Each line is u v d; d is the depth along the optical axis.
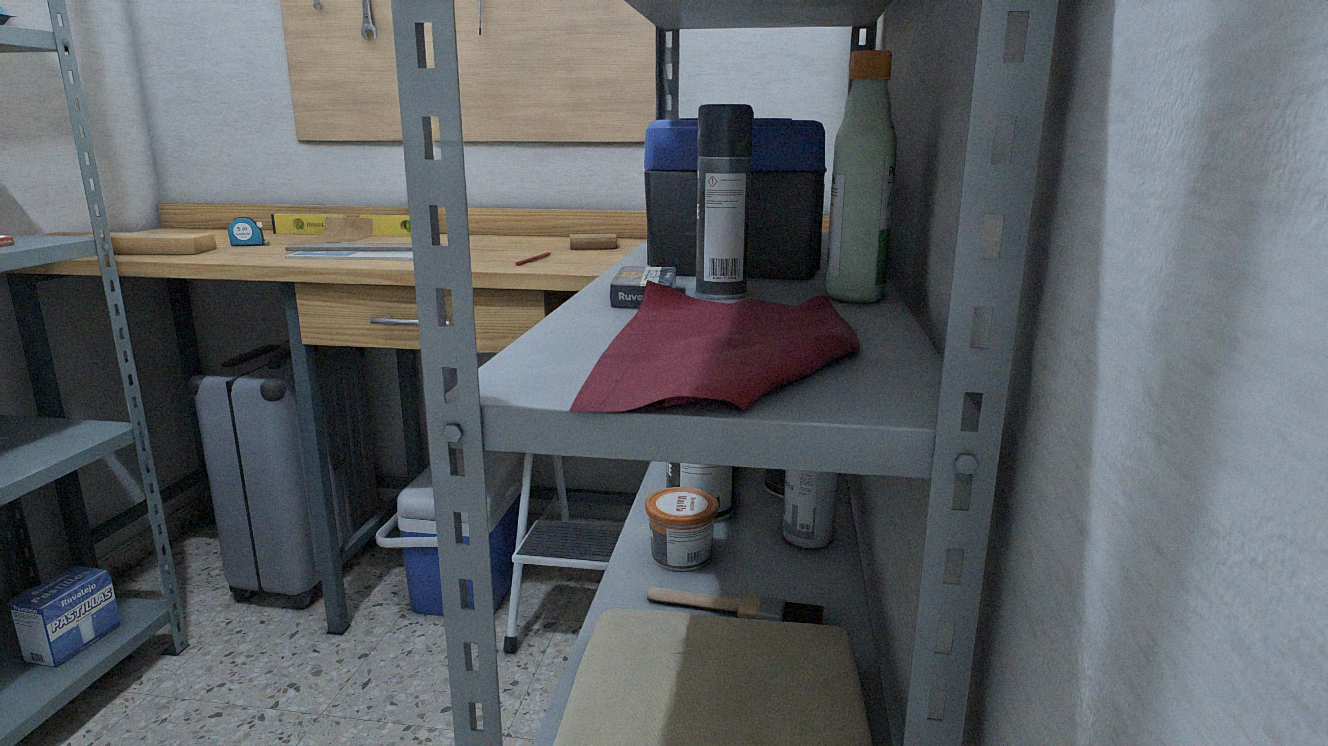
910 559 0.810
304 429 1.764
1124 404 0.329
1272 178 0.235
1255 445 0.238
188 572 2.176
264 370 1.912
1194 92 0.283
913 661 0.504
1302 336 0.219
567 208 2.087
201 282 2.310
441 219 2.116
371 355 2.293
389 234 2.084
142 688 1.724
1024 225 0.422
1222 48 0.266
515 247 1.887
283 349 2.096
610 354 0.608
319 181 2.169
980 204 0.422
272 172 2.183
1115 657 0.326
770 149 0.887
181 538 2.357
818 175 0.888
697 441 0.488
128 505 2.190
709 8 1.082
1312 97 0.219
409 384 2.208
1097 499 0.352
